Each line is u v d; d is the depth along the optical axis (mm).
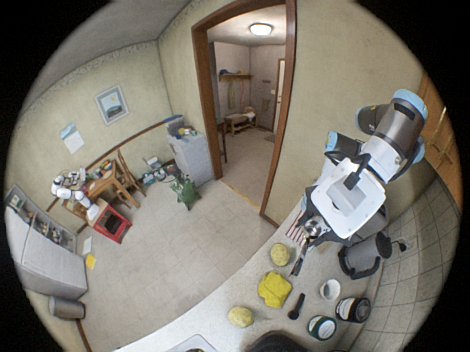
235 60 1952
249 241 1411
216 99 2551
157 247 1367
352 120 374
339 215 151
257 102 2971
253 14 476
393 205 346
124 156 1660
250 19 594
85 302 621
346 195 92
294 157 794
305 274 410
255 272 441
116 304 795
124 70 821
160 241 1421
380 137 83
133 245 1360
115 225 1301
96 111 897
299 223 230
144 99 1361
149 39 666
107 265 1112
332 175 168
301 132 645
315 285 372
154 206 1784
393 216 358
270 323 303
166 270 1190
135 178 1882
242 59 2015
